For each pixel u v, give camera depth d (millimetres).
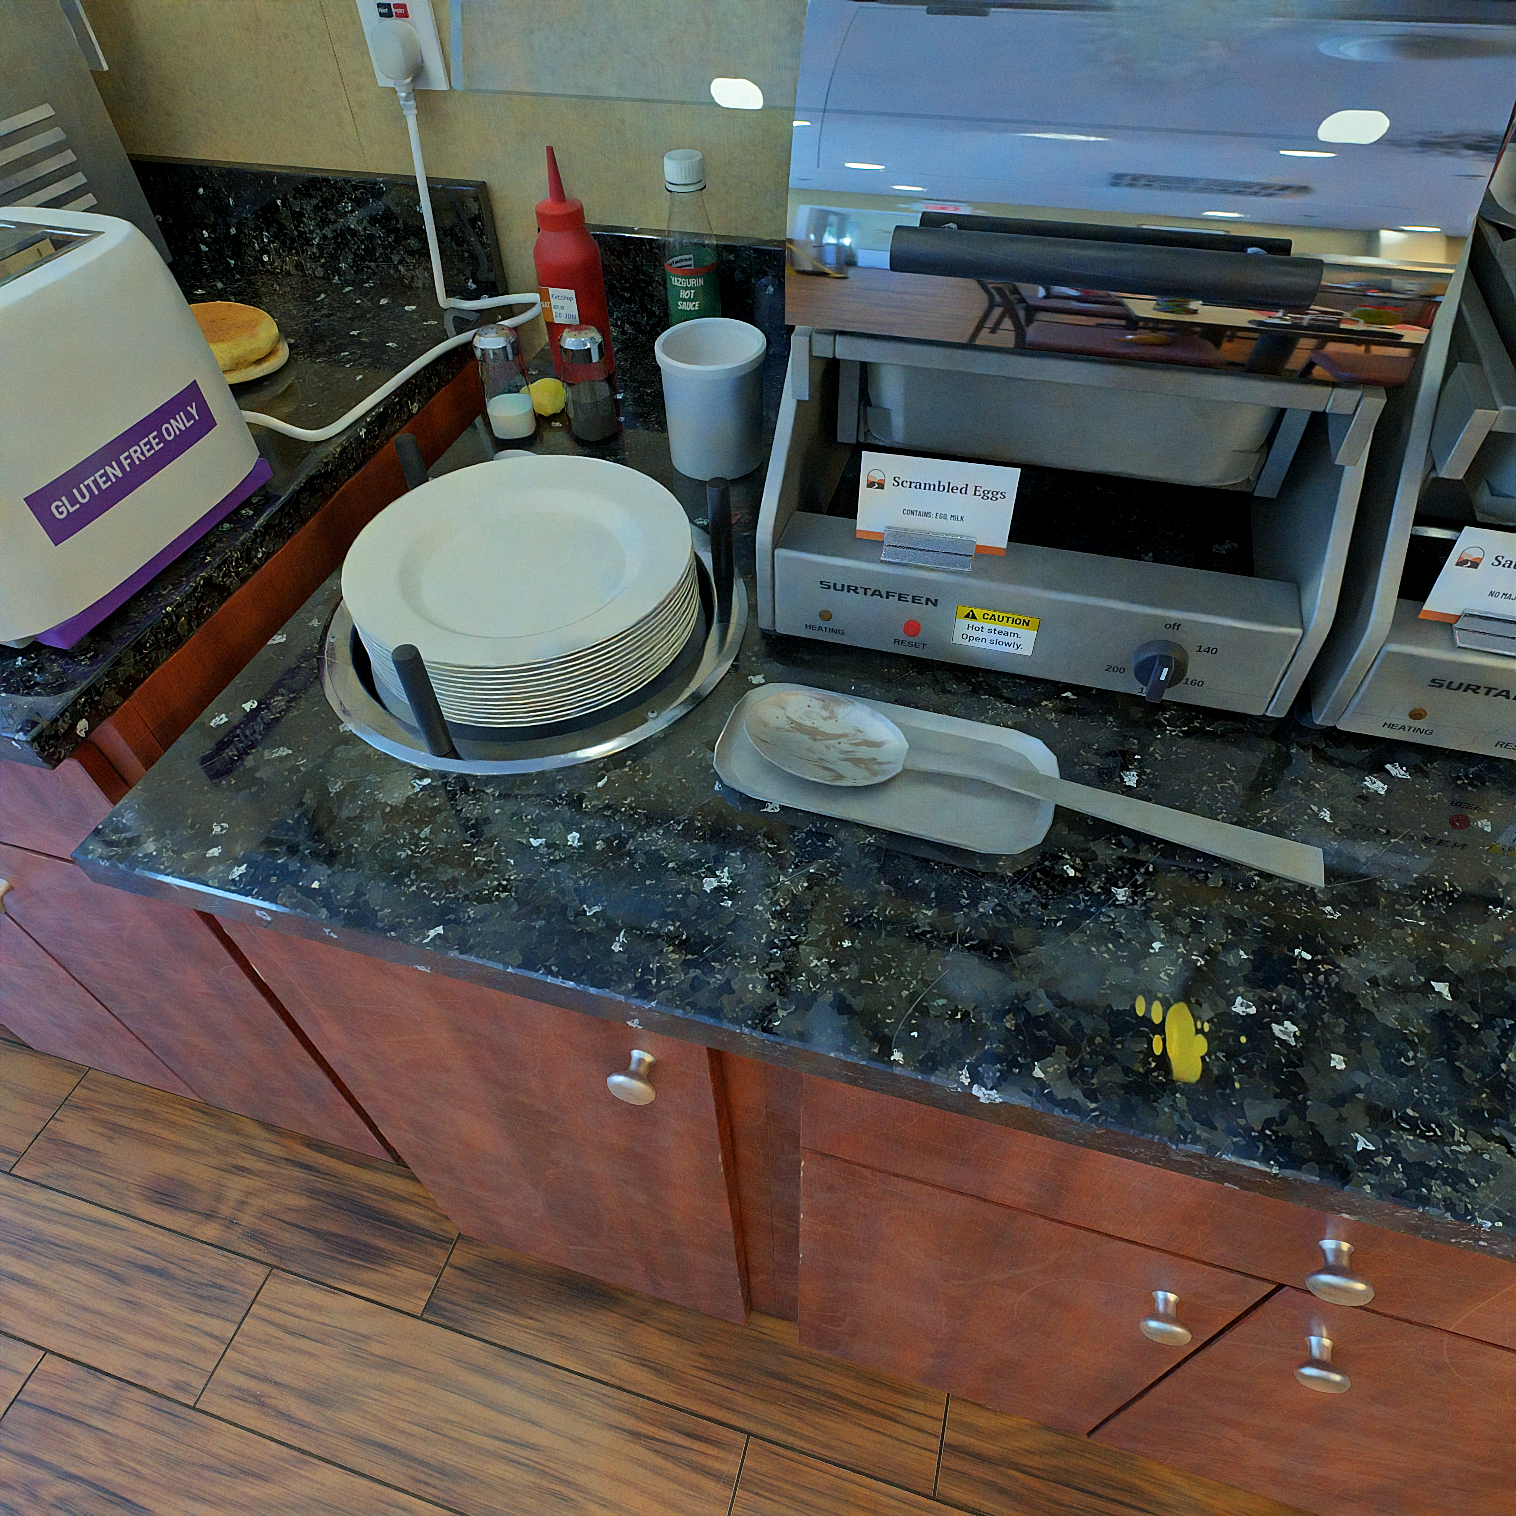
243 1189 1283
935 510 587
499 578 668
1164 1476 1055
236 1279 1211
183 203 1022
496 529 707
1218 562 723
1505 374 502
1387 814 564
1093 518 764
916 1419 1095
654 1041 596
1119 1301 688
